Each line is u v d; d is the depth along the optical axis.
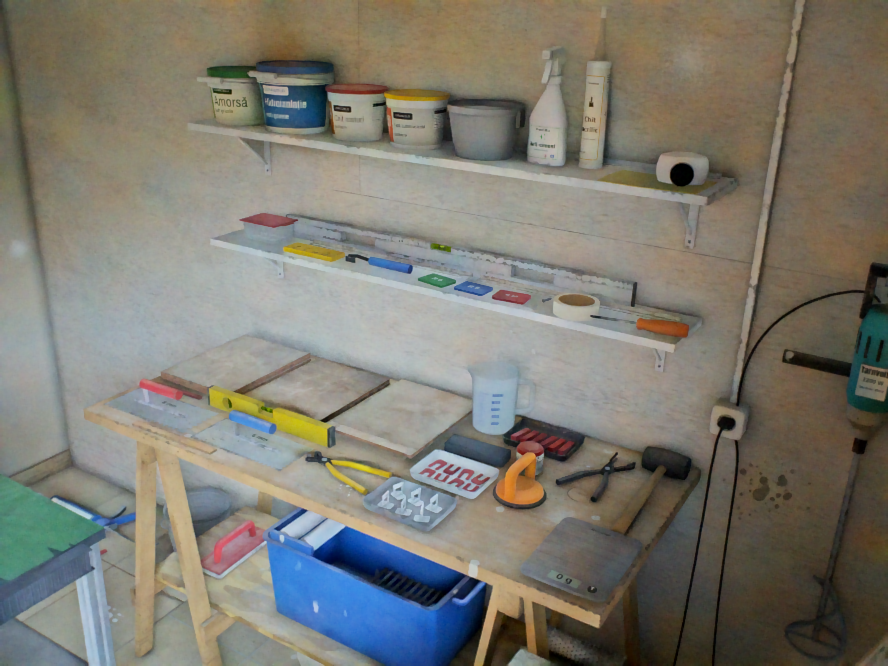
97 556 1.587
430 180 2.172
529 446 1.961
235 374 2.365
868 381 1.642
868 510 1.841
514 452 2.059
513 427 2.132
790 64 1.650
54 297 3.191
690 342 1.938
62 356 3.280
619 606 2.261
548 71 1.769
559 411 2.177
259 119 2.250
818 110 1.660
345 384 2.344
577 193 1.973
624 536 1.723
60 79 2.803
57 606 2.702
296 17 2.238
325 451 2.039
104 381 3.184
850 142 1.647
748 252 1.811
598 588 1.572
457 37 2.014
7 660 2.498
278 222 2.346
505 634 2.260
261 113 2.250
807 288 1.770
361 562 2.469
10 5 2.823
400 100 1.928
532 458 1.880
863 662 1.038
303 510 2.352
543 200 2.024
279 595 2.277
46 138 2.933
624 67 1.831
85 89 2.754
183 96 2.536
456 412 2.182
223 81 2.155
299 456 2.014
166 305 2.865
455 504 1.815
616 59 1.834
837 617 1.951
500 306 1.948
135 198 2.785
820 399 1.824
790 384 1.848
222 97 2.203
